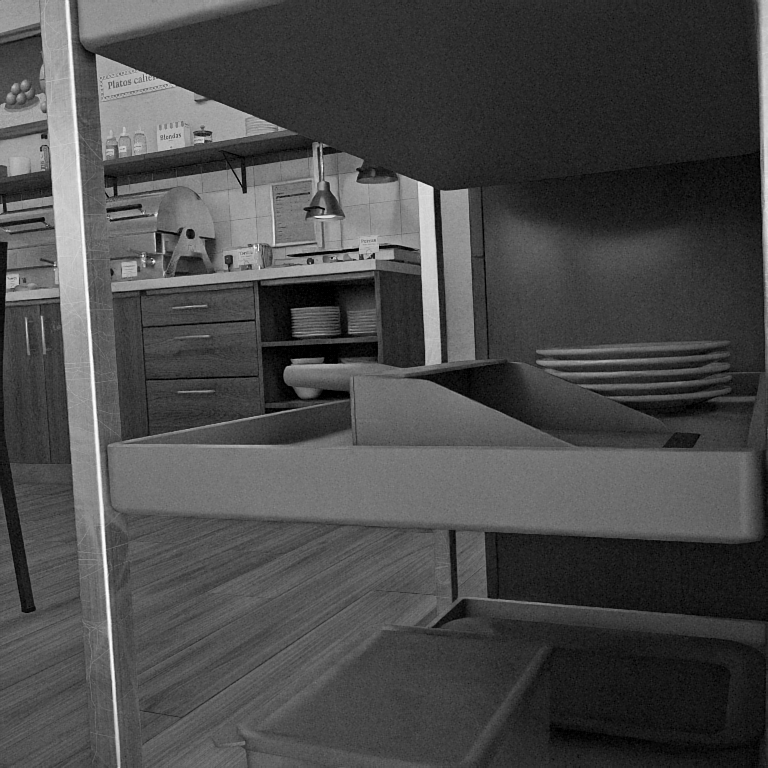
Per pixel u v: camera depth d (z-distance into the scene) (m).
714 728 0.812
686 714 0.844
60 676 1.565
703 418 0.792
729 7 0.527
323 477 0.490
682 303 1.134
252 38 0.540
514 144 0.881
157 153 4.002
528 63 0.618
